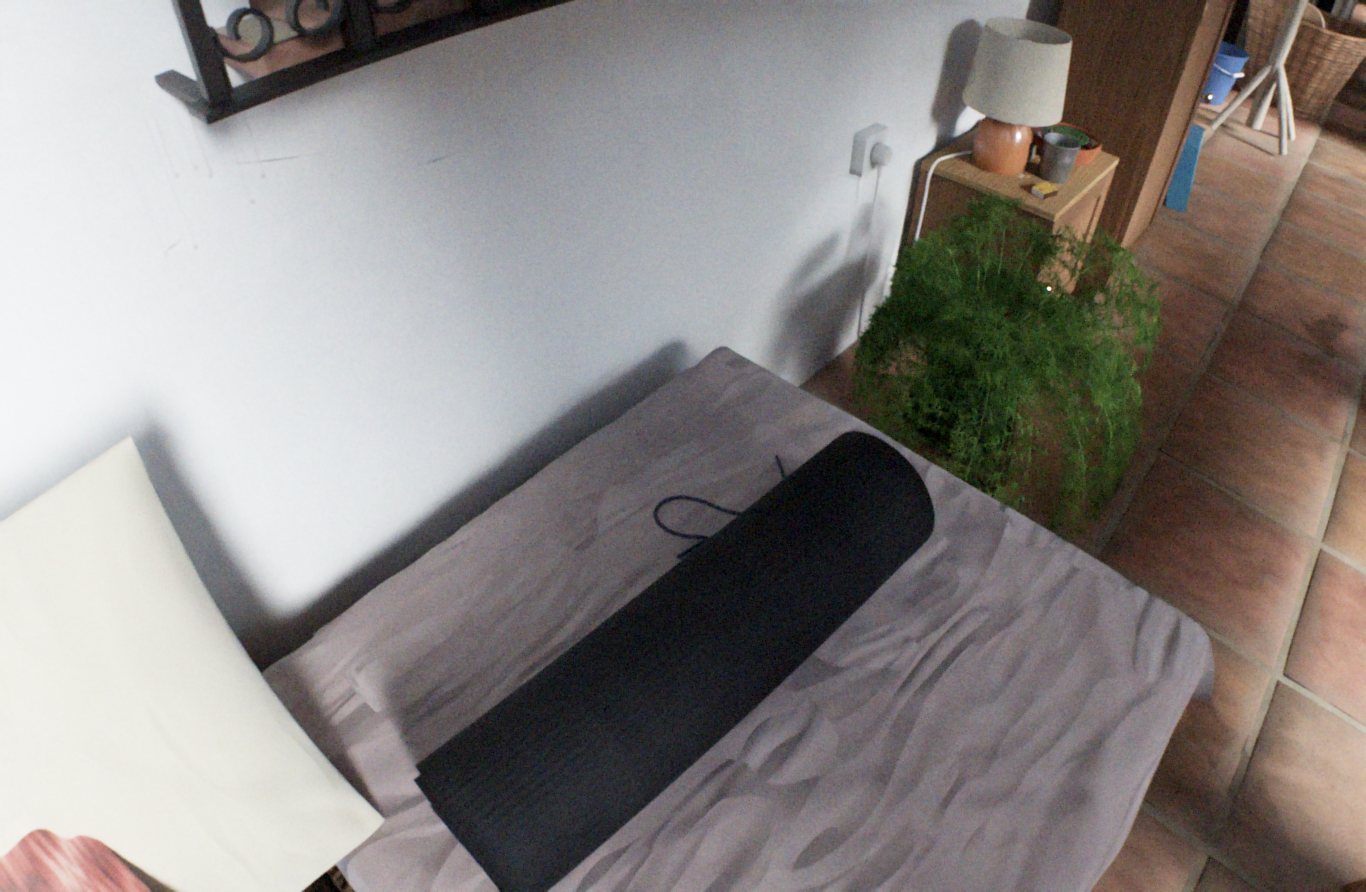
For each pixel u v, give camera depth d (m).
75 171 0.578
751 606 0.763
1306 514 1.553
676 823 0.750
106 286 0.646
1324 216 2.560
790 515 0.831
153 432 0.752
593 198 1.061
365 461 0.996
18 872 0.441
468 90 0.830
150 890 0.507
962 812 0.745
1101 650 0.866
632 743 0.684
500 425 1.157
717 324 1.458
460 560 0.983
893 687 0.847
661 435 1.122
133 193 0.625
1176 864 1.072
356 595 1.103
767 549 0.801
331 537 1.014
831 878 0.710
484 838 0.618
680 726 0.706
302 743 0.664
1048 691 0.839
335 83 0.714
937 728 0.813
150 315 0.692
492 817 0.627
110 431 0.714
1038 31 1.551
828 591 0.800
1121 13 1.619
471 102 0.841
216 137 0.656
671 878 0.711
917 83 1.559
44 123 0.541
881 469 0.872
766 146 1.289
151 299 0.685
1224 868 1.059
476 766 0.655
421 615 0.924
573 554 0.979
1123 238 1.927
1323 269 2.285
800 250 1.547
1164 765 1.187
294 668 0.876
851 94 1.397
